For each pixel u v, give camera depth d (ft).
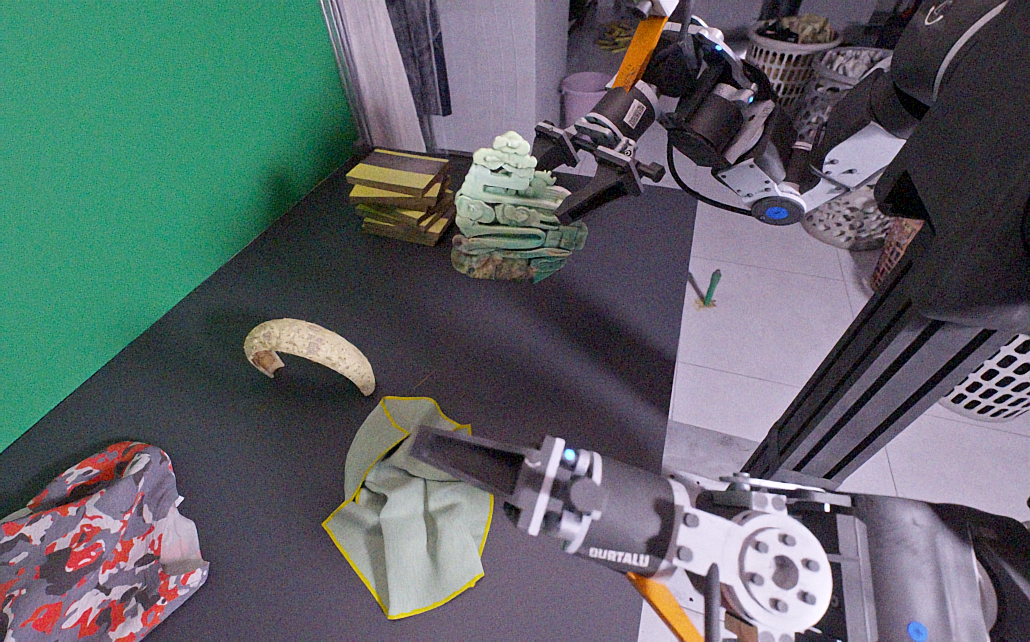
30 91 1.835
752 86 1.515
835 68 6.640
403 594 1.546
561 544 0.841
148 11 2.162
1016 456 4.378
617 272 2.678
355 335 2.408
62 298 2.092
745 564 0.731
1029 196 0.738
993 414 4.599
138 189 2.293
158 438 2.028
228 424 2.065
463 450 0.815
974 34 0.984
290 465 1.919
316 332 1.915
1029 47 0.752
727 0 12.341
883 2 13.674
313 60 3.166
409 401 2.099
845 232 6.438
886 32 9.184
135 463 1.769
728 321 5.682
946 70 1.039
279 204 3.165
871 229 6.194
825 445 1.479
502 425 2.014
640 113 1.458
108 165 2.147
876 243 6.399
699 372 5.170
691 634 0.759
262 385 2.207
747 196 1.784
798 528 0.763
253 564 1.660
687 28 1.362
